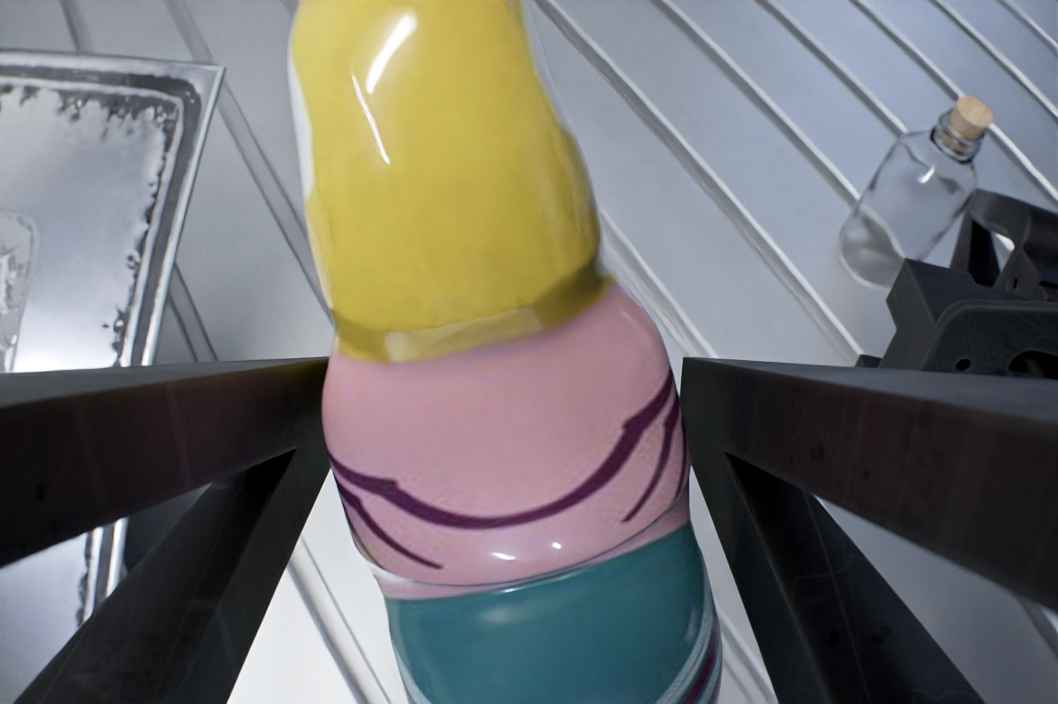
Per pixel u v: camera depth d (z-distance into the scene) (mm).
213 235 336
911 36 414
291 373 82
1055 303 117
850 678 60
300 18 59
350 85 57
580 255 66
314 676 261
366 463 74
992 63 410
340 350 74
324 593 285
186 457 61
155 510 283
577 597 77
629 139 366
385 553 75
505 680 77
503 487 72
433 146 57
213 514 76
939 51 410
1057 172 376
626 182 355
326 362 93
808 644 63
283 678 260
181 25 412
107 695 58
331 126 58
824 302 332
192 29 410
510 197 60
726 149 366
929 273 138
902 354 136
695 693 81
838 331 329
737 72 392
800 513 76
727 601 277
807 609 66
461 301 63
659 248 340
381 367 70
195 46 404
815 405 61
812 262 341
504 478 72
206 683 64
